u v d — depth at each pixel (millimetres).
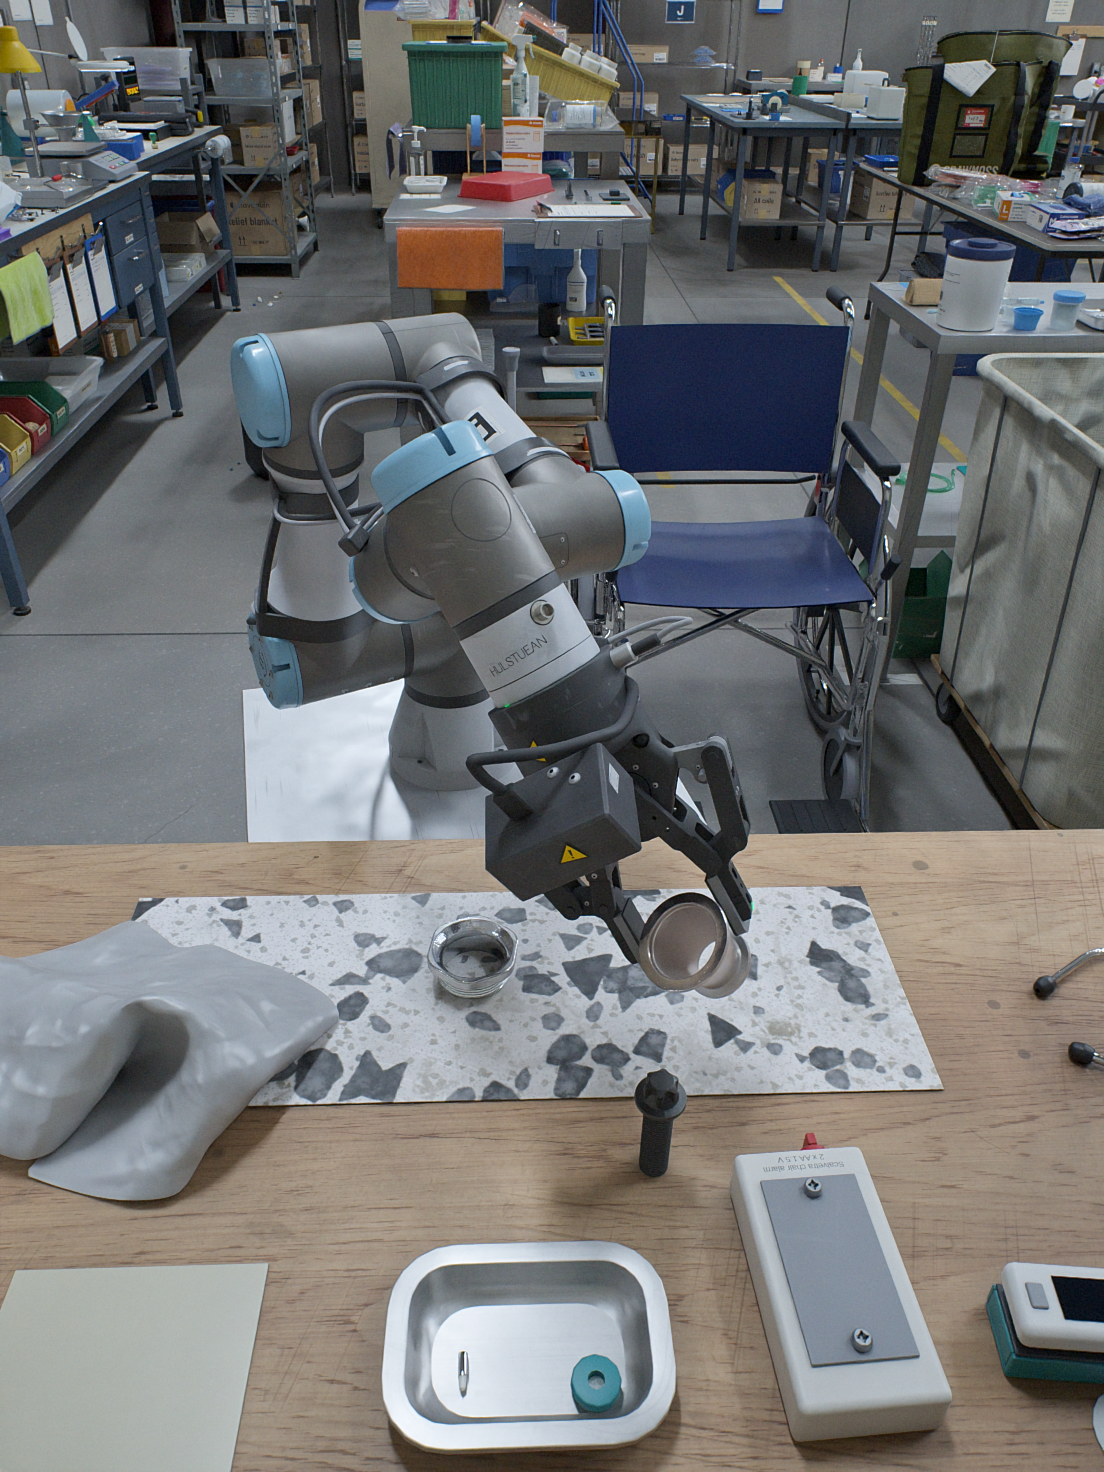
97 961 669
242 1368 493
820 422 2243
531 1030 657
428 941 719
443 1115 608
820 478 2304
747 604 2030
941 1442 472
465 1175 577
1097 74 9865
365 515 679
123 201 3803
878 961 708
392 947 714
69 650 2837
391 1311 495
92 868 779
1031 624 2024
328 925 731
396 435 4281
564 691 537
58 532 3467
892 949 719
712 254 7510
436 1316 511
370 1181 574
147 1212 558
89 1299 518
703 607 2022
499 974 664
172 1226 552
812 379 2200
